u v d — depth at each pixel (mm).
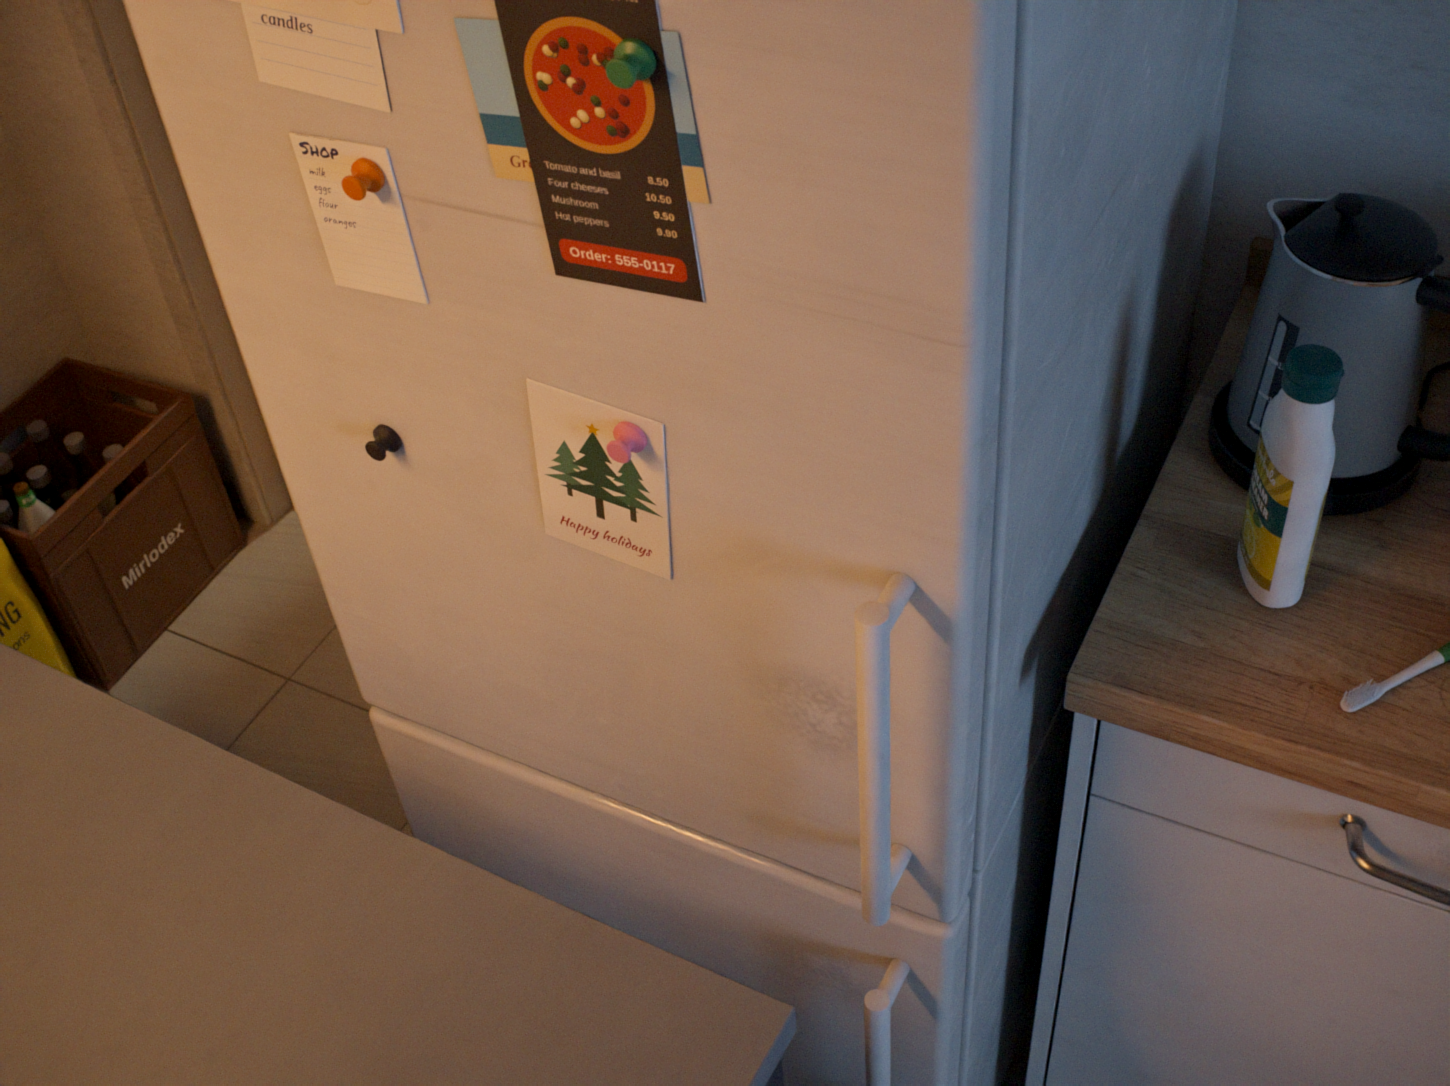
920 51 774
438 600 1321
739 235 908
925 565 1016
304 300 1139
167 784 1364
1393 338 1200
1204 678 1181
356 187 999
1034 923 1709
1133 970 1480
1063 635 1370
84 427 2649
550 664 1304
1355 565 1252
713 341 974
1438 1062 1357
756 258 913
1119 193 1103
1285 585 1203
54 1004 1211
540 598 1247
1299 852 1263
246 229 1116
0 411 2515
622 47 847
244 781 1360
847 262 884
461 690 1402
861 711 1046
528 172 950
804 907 1372
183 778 1368
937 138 803
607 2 839
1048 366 1045
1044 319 1000
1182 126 1251
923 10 758
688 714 1257
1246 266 1542
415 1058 1159
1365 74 1358
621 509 1121
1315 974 1356
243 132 1049
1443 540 1263
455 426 1153
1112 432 1321
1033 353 998
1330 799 1206
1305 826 1239
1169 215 1298
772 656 1155
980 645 1085
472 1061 1154
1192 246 1444
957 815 1186
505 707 1385
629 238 946
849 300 901
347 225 1058
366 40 940
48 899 1284
